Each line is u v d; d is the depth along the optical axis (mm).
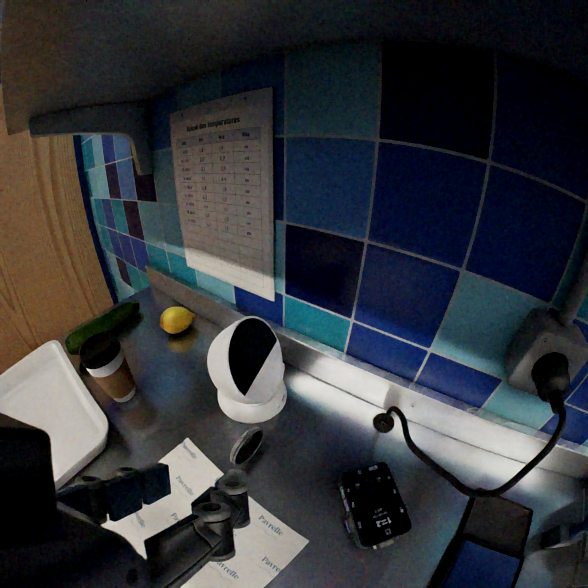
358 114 201
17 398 281
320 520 207
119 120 324
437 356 267
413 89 159
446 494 209
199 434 299
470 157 161
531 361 158
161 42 140
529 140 118
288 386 374
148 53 156
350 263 287
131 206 554
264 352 325
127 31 103
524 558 88
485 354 225
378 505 198
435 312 248
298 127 242
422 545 162
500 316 200
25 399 285
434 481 228
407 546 166
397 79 161
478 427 242
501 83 107
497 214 167
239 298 444
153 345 440
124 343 439
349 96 195
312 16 119
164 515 195
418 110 167
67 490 63
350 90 191
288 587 142
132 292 827
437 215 205
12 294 591
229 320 458
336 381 363
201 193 373
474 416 242
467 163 165
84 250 818
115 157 510
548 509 130
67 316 821
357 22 120
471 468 229
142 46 138
